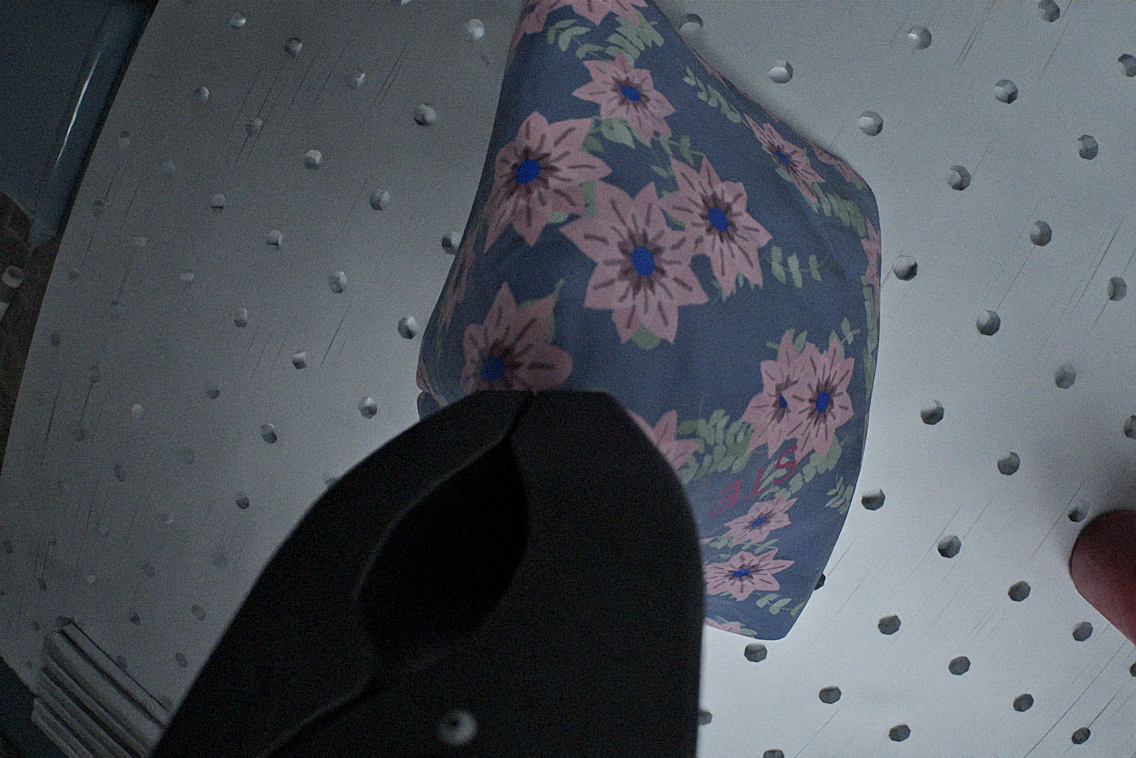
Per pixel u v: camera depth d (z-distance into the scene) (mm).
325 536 96
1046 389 296
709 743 352
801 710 339
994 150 288
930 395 308
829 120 304
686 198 198
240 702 72
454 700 72
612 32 210
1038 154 284
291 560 92
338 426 374
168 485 408
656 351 181
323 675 75
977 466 307
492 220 193
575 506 100
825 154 278
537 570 88
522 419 129
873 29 293
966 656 317
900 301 307
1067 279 288
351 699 73
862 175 304
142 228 391
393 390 365
